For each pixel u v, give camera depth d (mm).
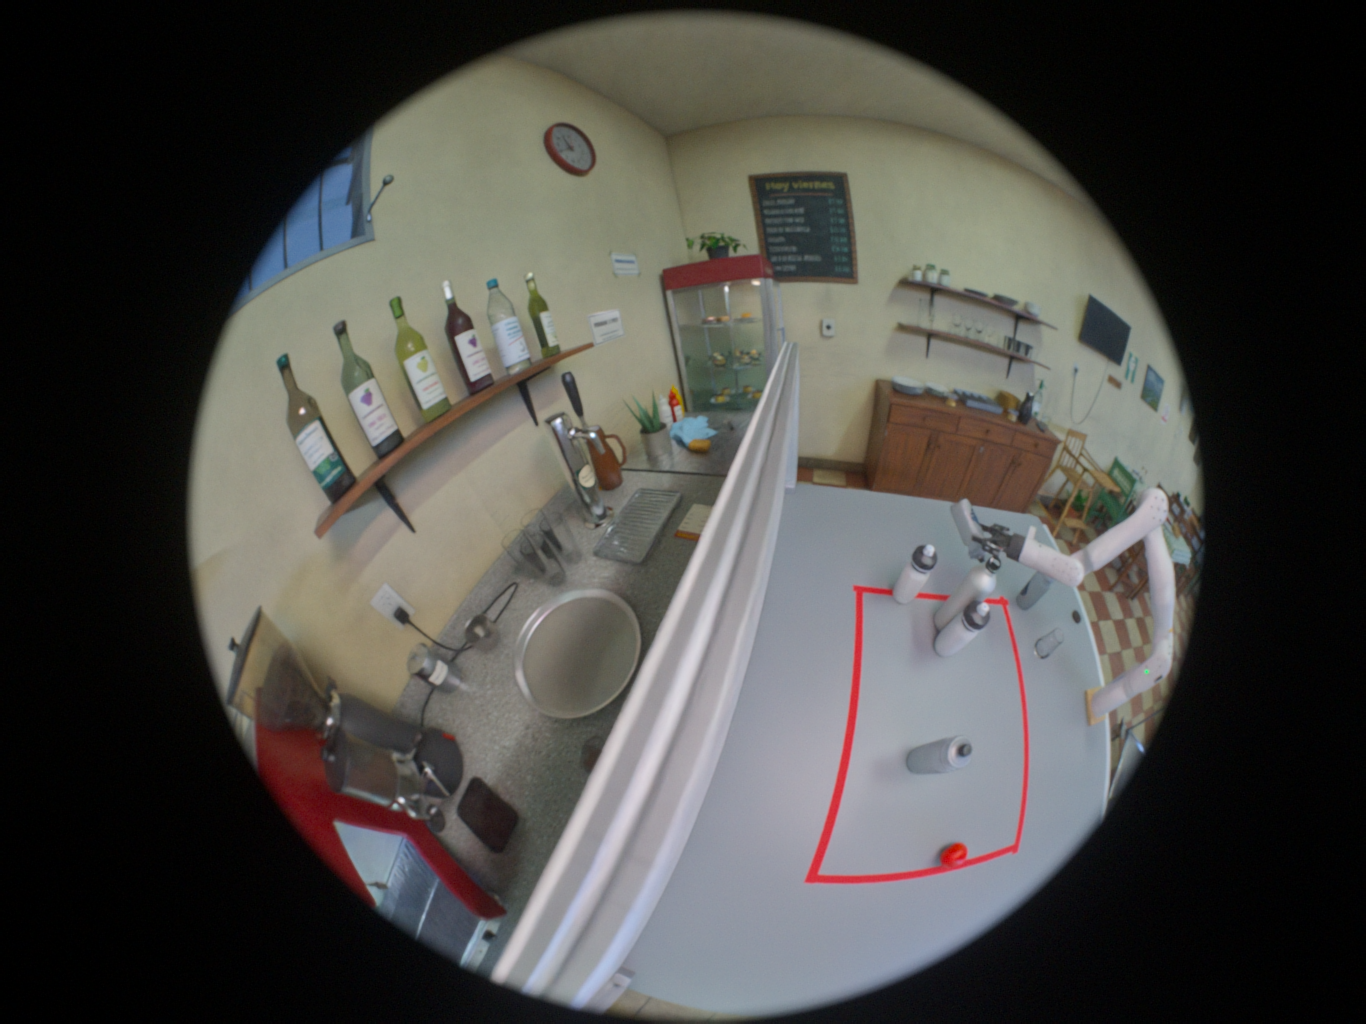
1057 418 1073
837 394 1978
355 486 261
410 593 486
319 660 209
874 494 1015
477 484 672
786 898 200
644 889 51
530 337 729
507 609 688
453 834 207
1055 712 234
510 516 798
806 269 1419
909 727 425
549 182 493
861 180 792
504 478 760
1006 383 1236
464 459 620
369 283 215
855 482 2251
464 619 624
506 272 556
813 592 760
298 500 201
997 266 726
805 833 315
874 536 863
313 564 237
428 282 358
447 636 566
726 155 921
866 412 1975
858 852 246
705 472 1091
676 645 147
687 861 301
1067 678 269
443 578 583
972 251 772
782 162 875
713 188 1149
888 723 450
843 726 478
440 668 468
